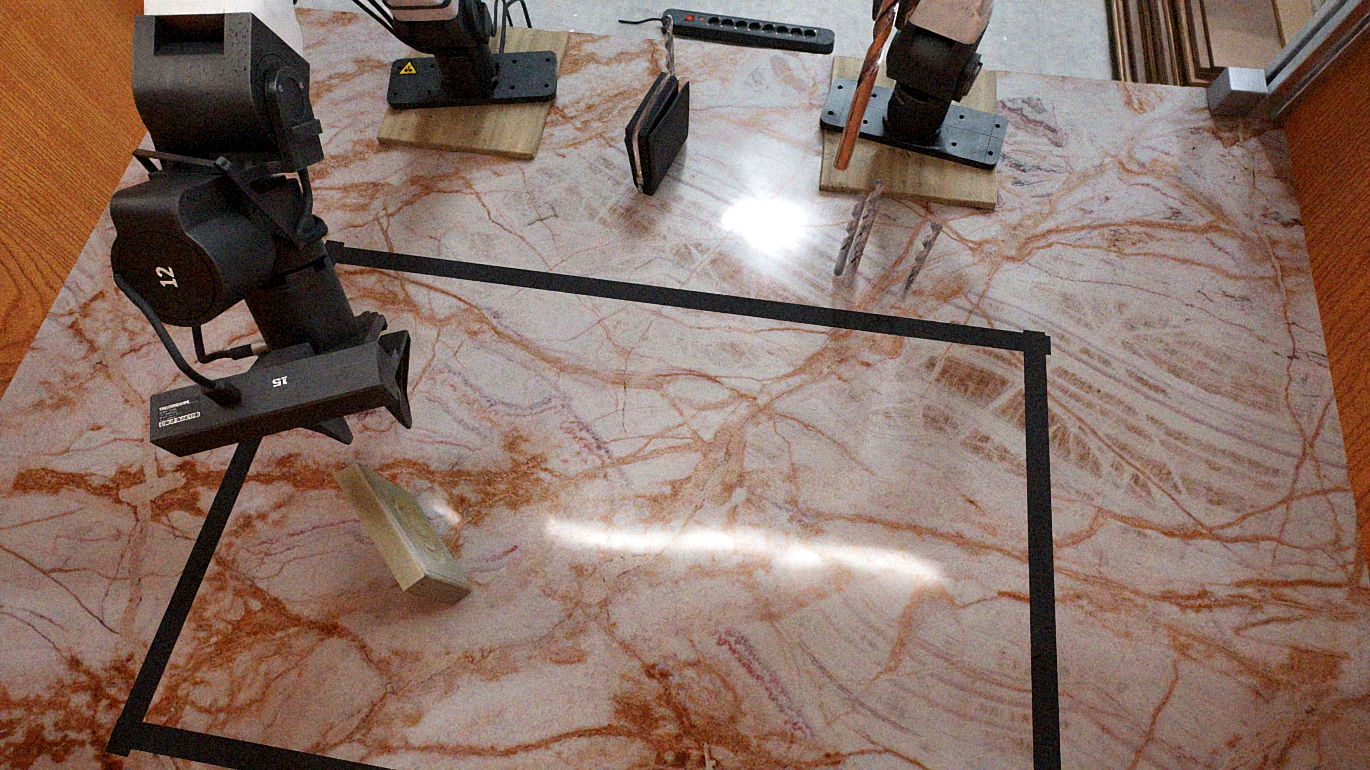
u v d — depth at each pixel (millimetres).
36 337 766
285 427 407
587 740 601
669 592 643
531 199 809
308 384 396
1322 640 609
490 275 774
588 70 878
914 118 763
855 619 629
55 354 758
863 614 630
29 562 675
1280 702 592
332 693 622
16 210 730
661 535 663
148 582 664
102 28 795
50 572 671
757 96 853
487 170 827
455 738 605
